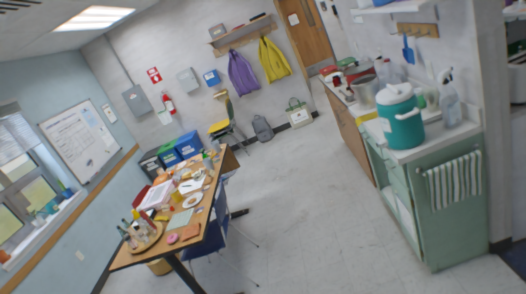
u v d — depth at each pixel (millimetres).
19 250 2342
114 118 4498
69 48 3826
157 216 2260
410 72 1831
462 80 1278
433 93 1592
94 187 3534
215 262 2659
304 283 2044
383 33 1997
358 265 1978
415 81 1773
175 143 4581
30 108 2983
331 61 6985
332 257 2145
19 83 2950
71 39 3443
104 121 4199
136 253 1897
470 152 1309
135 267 3121
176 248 1758
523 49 3391
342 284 1900
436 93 1555
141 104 4509
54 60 3594
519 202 1460
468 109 1293
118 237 3604
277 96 4590
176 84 4471
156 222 2086
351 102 2164
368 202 2494
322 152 3625
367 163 2396
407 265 1799
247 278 2158
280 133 4767
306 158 3667
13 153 2585
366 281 1838
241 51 4280
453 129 1320
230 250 2726
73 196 3157
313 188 3041
